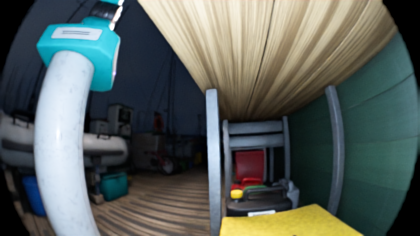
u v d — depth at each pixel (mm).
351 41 134
